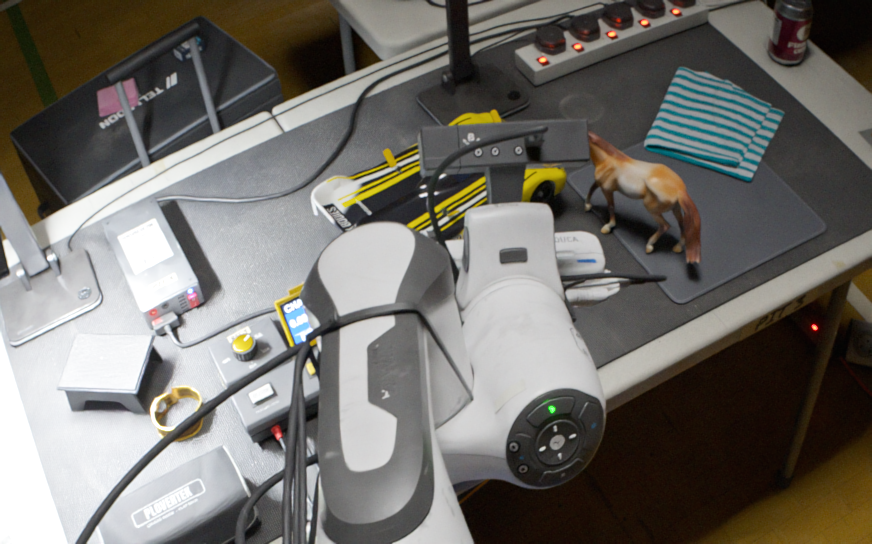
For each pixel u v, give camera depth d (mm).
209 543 1118
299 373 558
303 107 1519
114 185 1468
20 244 1280
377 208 1248
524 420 603
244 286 1340
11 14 3047
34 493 1211
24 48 2926
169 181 1460
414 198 1255
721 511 1979
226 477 1116
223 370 1193
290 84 2691
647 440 2067
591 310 1283
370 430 502
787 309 1307
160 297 1286
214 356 1204
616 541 1963
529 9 1614
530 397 600
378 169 1284
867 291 2227
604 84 1499
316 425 1225
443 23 1606
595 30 1490
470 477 650
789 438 2050
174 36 1693
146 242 1337
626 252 1328
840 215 1346
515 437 611
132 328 1320
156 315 1297
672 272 1303
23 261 1312
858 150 1416
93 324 1329
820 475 2004
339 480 489
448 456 637
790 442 1884
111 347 1239
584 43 1501
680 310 1276
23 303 1341
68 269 1365
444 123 1452
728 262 1307
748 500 1987
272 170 1447
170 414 1247
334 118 1495
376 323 553
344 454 499
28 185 2584
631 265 1316
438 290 590
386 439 497
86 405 1264
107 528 1096
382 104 1503
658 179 1214
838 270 1306
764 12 1593
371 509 475
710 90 1470
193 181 1449
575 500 2011
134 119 1761
